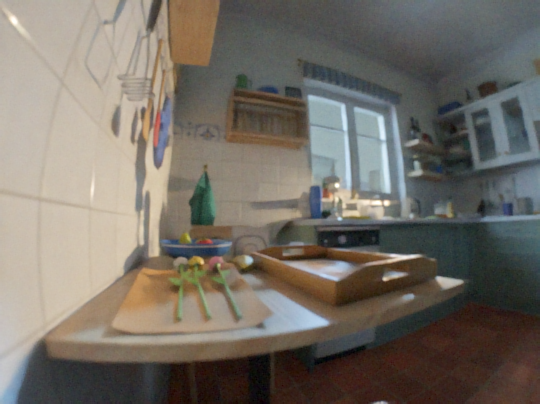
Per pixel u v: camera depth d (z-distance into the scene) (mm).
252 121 1669
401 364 1137
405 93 2488
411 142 2255
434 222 1543
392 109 2403
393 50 2199
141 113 629
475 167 2095
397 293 386
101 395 279
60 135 224
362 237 1314
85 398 228
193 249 678
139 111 603
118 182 482
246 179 1724
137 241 677
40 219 194
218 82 1707
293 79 1941
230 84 1740
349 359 1283
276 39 1923
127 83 324
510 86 1619
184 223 1552
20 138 151
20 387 122
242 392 990
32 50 140
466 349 1125
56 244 227
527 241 1401
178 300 342
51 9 146
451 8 1437
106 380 313
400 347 1341
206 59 1037
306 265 698
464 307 1818
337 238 1255
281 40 1940
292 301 381
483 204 2168
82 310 260
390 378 1021
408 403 798
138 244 689
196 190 1548
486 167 1965
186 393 937
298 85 1953
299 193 1861
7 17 100
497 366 865
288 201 1824
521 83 1471
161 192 1196
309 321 291
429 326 1580
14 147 144
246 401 920
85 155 303
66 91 219
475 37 1684
